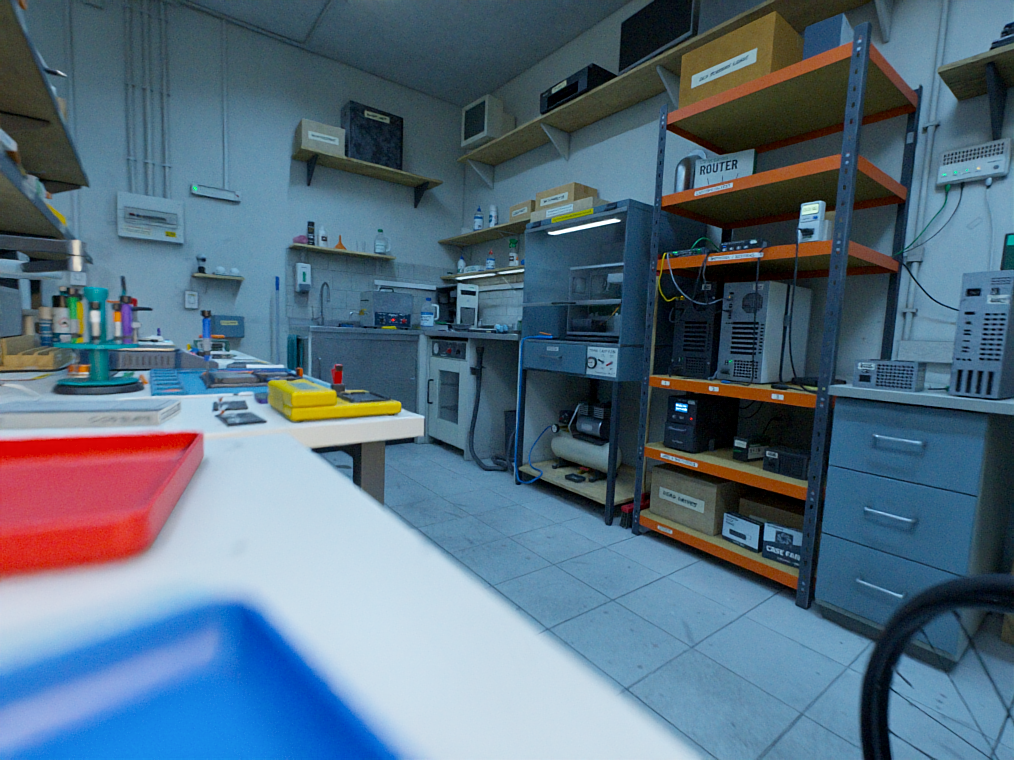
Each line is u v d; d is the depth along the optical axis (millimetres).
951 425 1306
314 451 3397
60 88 2816
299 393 603
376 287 4063
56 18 2778
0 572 184
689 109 1952
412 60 3659
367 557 217
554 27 3199
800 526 1822
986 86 1658
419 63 3696
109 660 126
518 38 3334
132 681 130
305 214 3682
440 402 3813
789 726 1142
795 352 2071
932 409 1337
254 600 142
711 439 2130
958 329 1300
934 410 1334
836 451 1526
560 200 3108
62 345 746
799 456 1730
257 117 3428
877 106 1879
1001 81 1603
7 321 1105
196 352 1348
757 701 1215
